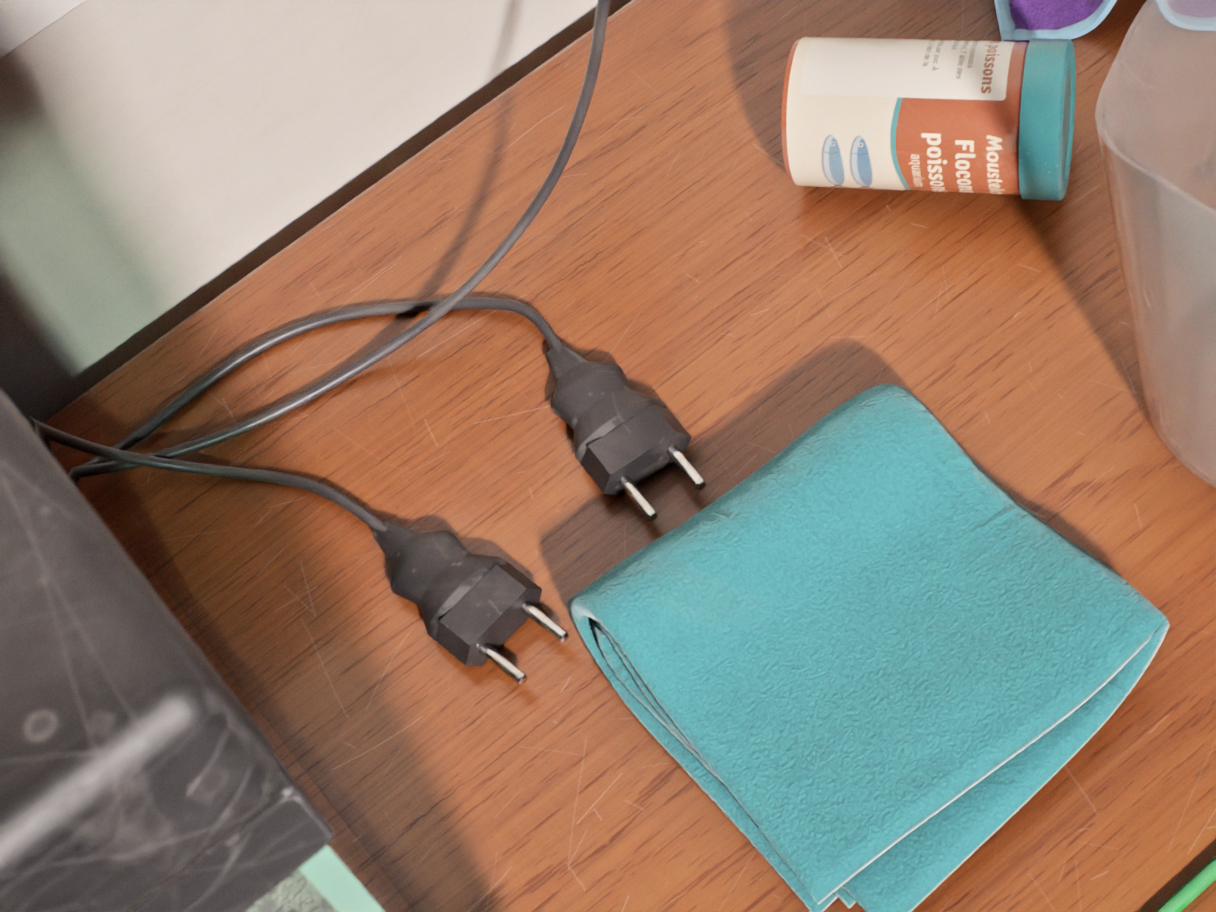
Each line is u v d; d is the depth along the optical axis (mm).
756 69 757
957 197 709
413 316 725
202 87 708
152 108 700
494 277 728
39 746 235
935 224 704
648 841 605
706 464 670
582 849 607
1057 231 693
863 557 616
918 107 671
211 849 262
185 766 242
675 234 723
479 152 761
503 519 674
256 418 709
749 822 596
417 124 789
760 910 587
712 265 713
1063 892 574
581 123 658
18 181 683
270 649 664
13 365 735
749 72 757
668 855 601
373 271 740
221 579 682
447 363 712
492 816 618
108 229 722
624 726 626
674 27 776
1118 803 584
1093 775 590
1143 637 578
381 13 739
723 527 615
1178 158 700
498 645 646
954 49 677
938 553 614
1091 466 644
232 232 763
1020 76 663
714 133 744
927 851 570
